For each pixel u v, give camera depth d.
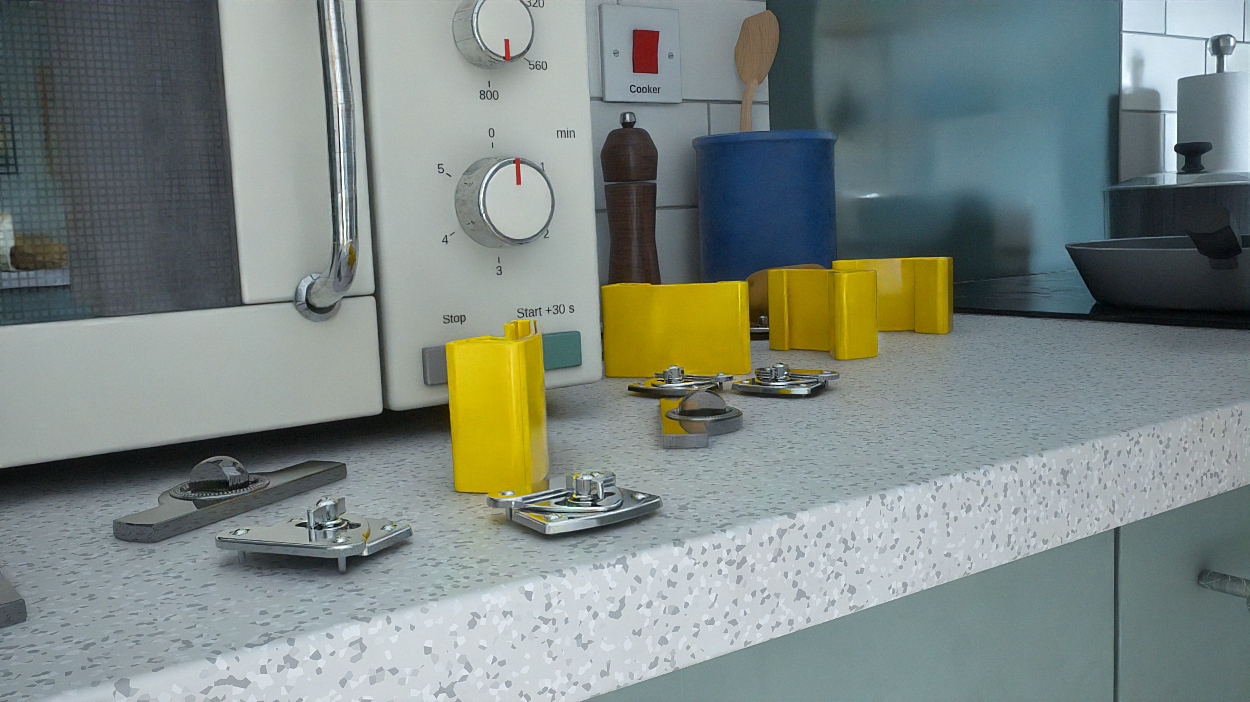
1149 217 1.214
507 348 0.410
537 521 0.357
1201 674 0.598
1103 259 0.909
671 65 1.071
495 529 0.371
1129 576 0.554
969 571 0.426
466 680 0.309
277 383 0.480
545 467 0.439
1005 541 0.436
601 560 0.334
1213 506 0.593
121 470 0.487
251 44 0.464
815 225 1.000
